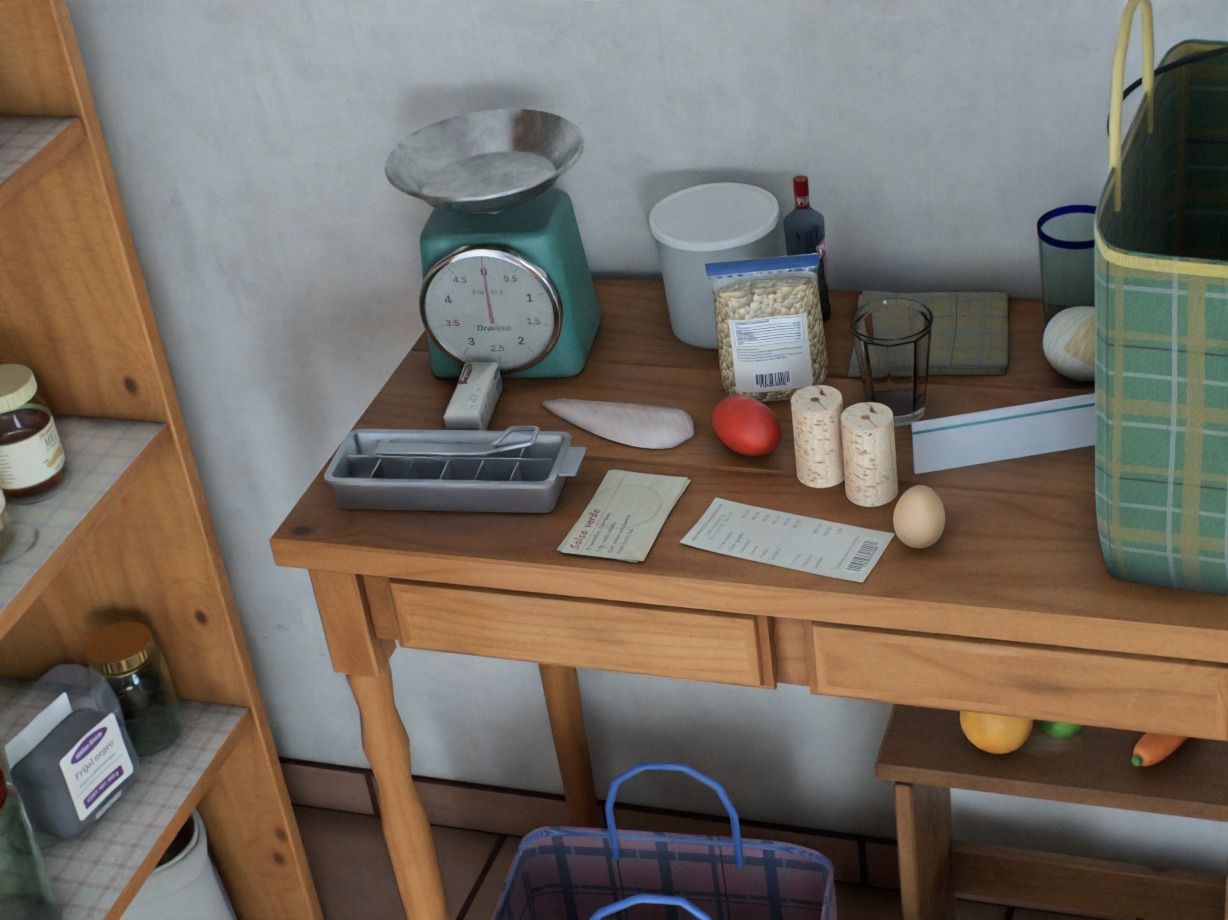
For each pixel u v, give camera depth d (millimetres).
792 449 1912
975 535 1770
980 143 2032
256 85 2255
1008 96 1996
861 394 1976
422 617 1902
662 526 1835
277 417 2515
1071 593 1690
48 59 1915
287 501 2588
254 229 2366
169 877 2293
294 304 2409
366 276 2354
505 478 1903
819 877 2287
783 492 1857
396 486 1885
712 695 2551
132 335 2073
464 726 2717
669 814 2681
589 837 2330
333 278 2370
